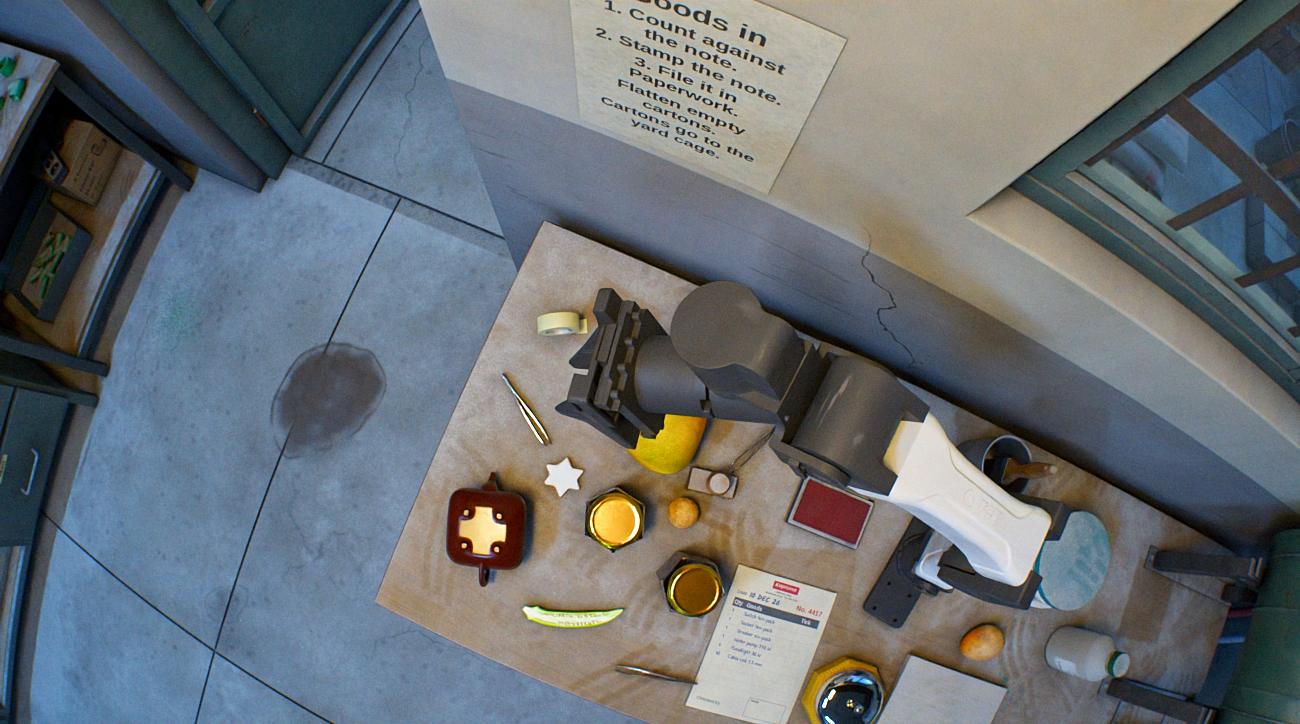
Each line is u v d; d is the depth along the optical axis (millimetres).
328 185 1861
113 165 1636
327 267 1825
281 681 1639
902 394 436
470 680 1678
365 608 1691
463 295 1832
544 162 835
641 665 893
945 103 424
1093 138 432
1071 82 337
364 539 1720
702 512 930
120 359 1747
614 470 933
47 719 1522
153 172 1649
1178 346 540
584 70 588
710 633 905
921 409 441
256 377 1767
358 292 1819
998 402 937
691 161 678
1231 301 492
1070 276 543
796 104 509
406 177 1875
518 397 931
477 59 639
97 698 1565
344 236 1840
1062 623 926
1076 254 546
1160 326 542
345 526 1722
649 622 903
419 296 1826
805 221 698
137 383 1740
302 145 1831
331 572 1700
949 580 567
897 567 914
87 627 1604
